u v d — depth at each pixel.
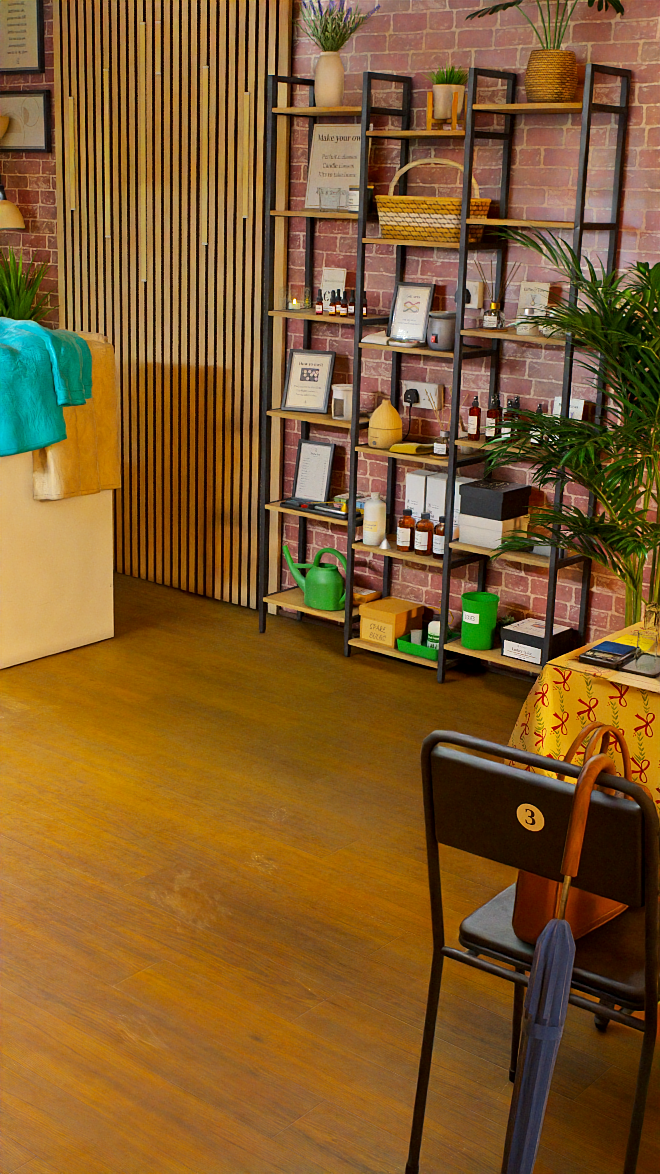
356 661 5.062
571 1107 2.615
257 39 5.119
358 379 4.844
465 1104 2.615
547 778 2.076
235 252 5.374
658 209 4.296
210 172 5.362
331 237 5.096
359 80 4.894
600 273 4.456
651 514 4.500
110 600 5.198
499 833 2.154
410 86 4.758
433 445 4.823
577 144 4.424
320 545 5.402
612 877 2.055
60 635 5.044
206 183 5.374
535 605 4.839
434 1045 2.793
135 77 5.521
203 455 5.663
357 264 4.747
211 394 5.573
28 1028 2.811
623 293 3.686
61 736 4.298
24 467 4.777
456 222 4.513
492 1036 2.829
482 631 4.740
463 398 4.867
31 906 3.285
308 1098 2.619
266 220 4.960
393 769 4.124
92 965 3.044
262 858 3.553
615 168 4.333
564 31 4.239
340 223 5.059
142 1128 2.523
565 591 4.754
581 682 2.692
